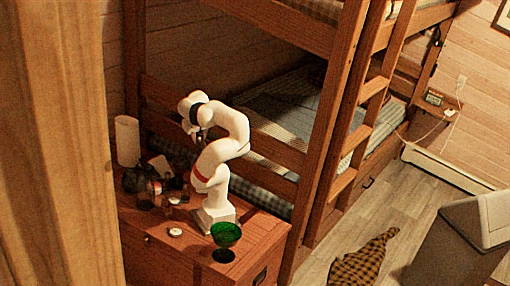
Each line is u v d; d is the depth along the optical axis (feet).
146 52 6.633
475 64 10.819
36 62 0.968
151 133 7.739
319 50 5.274
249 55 9.409
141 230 5.782
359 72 5.507
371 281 8.768
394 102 12.136
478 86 11.119
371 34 5.171
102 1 5.413
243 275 5.878
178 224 6.056
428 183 12.611
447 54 10.899
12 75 0.959
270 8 5.146
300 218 6.934
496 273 10.699
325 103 5.610
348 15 4.849
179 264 6.001
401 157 12.849
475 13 10.110
